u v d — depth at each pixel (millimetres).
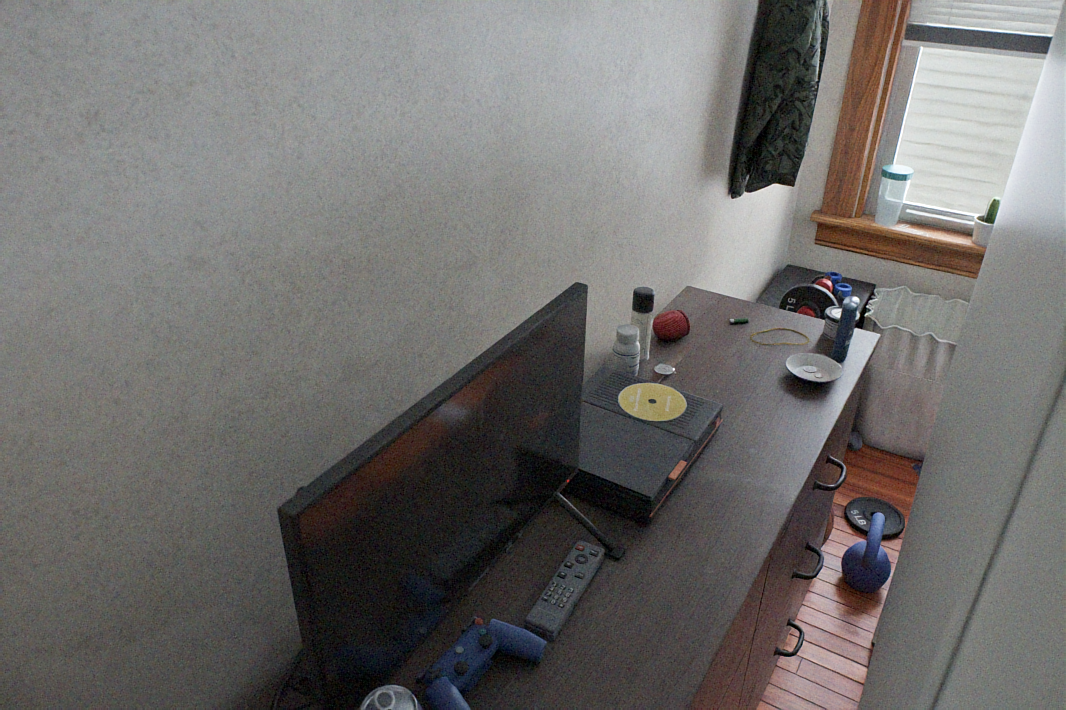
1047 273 345
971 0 2399
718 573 1189
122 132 689
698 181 1959
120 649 840
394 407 1138
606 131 1466
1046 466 271
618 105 1479
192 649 929
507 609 1126
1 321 647
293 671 1028
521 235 1309
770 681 1983
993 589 300
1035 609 295
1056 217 378
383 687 834
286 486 990
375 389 1089
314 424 1003
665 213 1830
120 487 785
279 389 934
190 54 723
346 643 850
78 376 716
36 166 637
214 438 871
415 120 1009
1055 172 463
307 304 935
